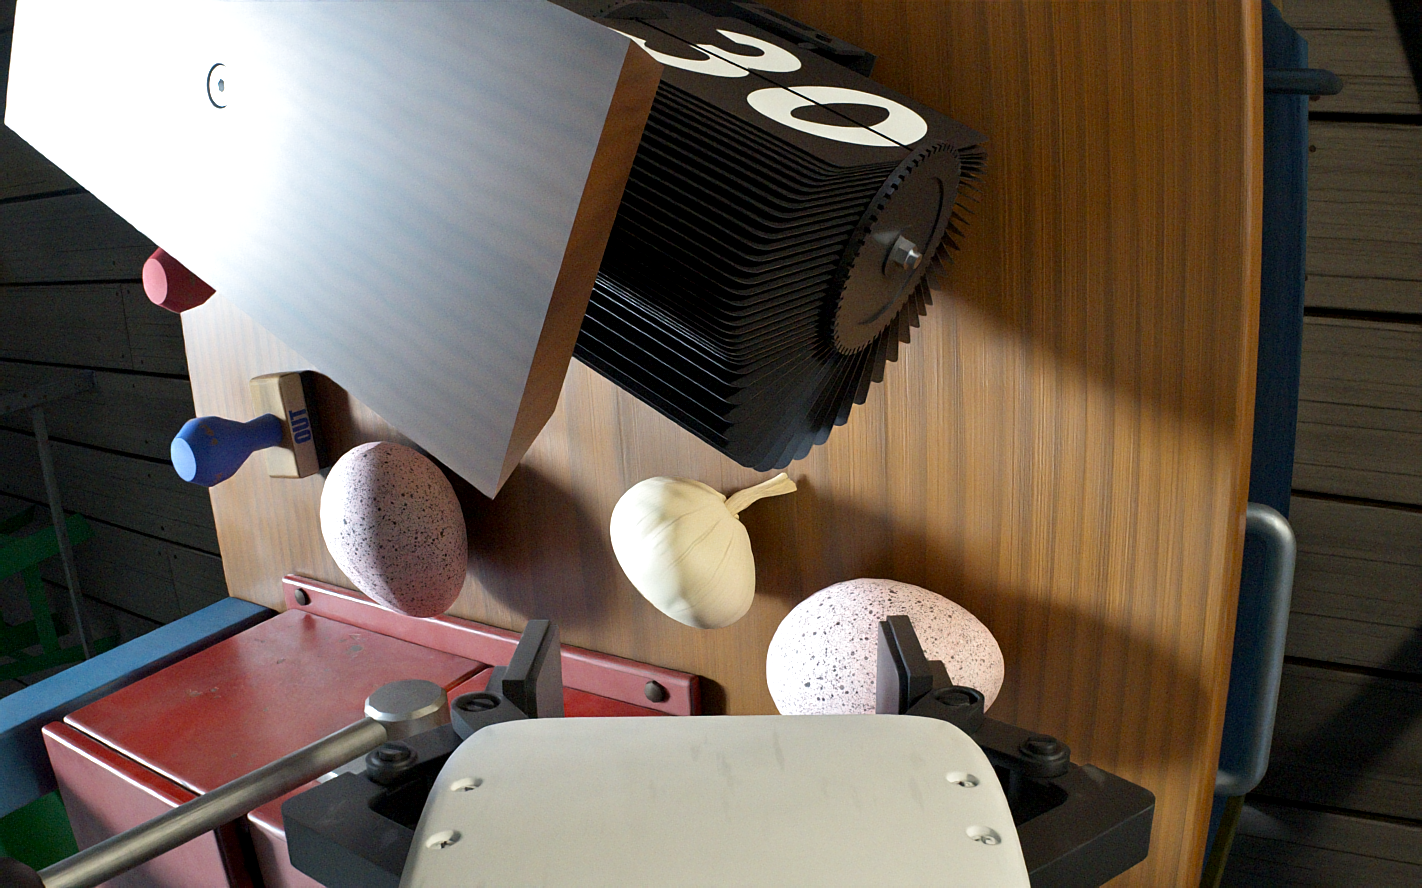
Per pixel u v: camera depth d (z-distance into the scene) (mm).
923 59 346
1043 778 220
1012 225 347
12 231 2315
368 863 193
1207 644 347
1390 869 1128
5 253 2358
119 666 546
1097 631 367
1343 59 961
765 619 437
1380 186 975
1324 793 1151
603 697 479
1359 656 1099
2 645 2499
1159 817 371
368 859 193
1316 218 1016
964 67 340
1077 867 193
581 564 479
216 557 2162
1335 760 1136
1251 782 450
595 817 174
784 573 427
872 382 387
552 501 479
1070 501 360
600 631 484
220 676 510
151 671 548
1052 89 328
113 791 436
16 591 2791
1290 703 1150
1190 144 311
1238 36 295
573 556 481
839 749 198
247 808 367
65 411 2363
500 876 160
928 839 167
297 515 577
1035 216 342
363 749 403
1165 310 328
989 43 334
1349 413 1046
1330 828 1157
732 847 163
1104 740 375
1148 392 338
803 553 420
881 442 391
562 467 471
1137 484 347
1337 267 1018
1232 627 357
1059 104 328
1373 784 1118
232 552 621
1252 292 316
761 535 428
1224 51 298
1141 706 365
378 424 524
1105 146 324
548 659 266
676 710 463
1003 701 392
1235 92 300
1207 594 343
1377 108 956
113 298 2134
